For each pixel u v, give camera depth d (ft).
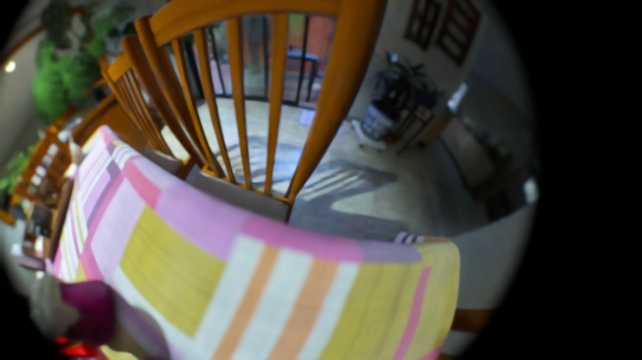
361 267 0.217
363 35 0.212
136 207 0.380
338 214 2.493
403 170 2.973
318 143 0.727
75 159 0.502
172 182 0.467
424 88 1.581
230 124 4.696
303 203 2.758
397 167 3.088
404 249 0.214
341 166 3.319
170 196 0.399
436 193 2.009
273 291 0.233
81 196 0.347
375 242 0.298
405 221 1.926
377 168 3.161
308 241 0.318
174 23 0.357
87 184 0.424
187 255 0.294
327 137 0.663
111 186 0.436
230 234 0.326
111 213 0.336
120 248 0.247
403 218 2.000
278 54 0.432
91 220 0.272
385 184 2.775
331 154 3.611
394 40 1.424
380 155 3.484
